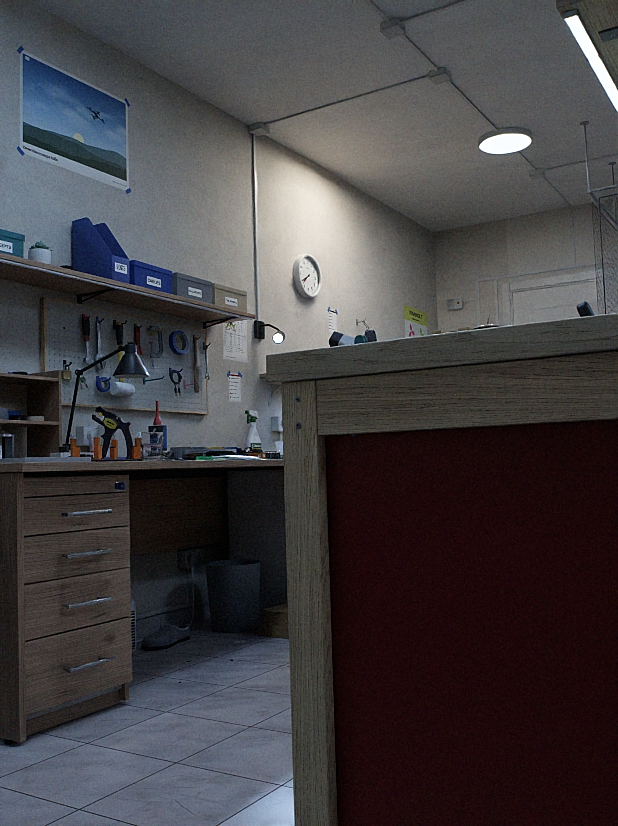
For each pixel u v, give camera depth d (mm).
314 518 1067
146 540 3487
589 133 4714
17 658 2108
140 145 3711
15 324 3057
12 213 3076
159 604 3626
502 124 4557
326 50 3683
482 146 4772
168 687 2643
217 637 3419
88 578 2337
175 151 3921
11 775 1891
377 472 1052
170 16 3361
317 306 4980
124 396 3491
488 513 972
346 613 1067
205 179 4109
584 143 4863
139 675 2811
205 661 2992
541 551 937
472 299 6445
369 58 3769
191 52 3661
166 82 3895
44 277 3008
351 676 1059
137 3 3257
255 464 3011
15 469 2135
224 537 3947
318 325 4976
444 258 6595
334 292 5173
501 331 942
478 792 962
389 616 1034
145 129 3747
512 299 6284
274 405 4510
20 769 1930
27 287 3116
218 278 4149
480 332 956
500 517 964
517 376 935
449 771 982
